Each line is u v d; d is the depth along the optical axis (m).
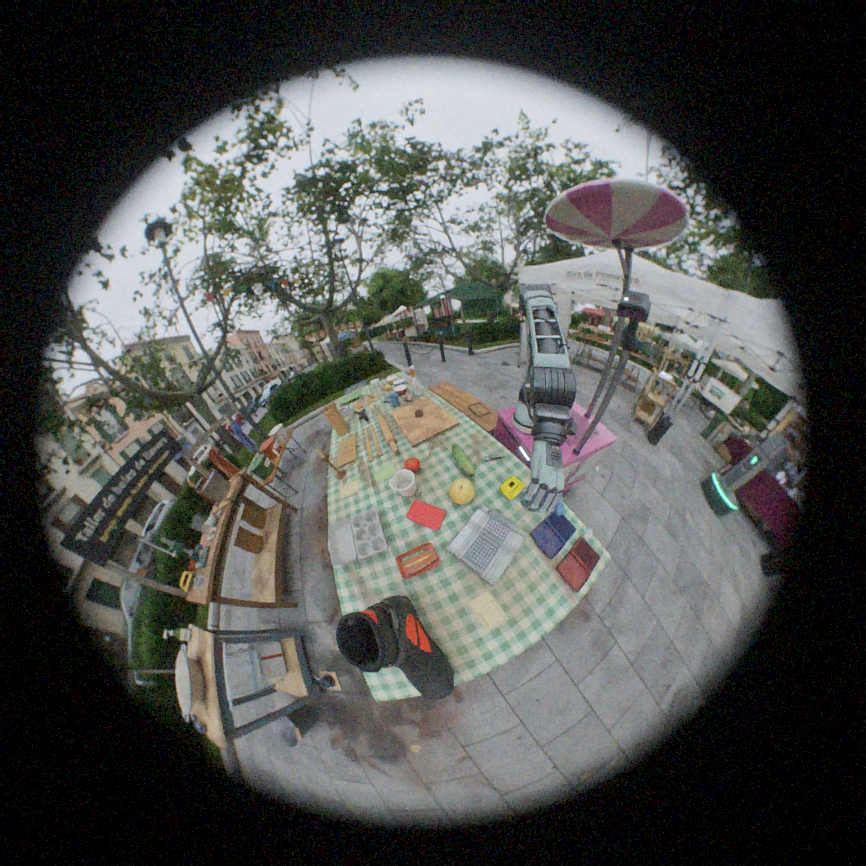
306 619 0.539
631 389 1.548
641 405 0.873
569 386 0.166
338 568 0.361
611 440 0.514
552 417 0.189
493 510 0.404
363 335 42.322
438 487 0.527
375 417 0.977
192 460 0.458
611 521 0.592
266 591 0.514
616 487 0.733
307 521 1.244
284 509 1.176
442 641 0.185
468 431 0.699
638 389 1.480
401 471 0.517
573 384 0.162
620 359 0.218
